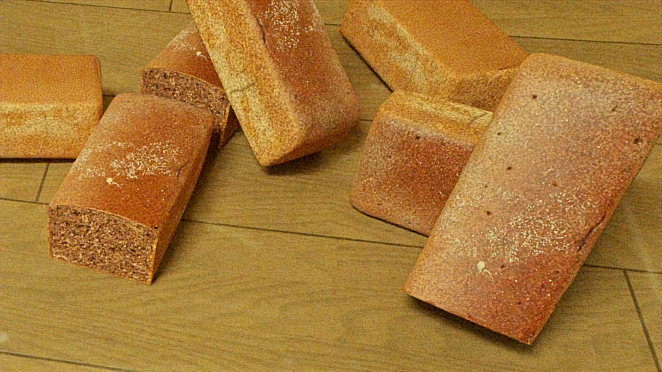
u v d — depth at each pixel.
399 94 0.755
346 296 0.730
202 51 0.860
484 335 0.699
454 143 0.706
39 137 0.825
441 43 0.856
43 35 1.017
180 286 0.741
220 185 0.830
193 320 0.715
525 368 0.676
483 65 0.831
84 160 0.753
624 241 0.768
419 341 0.696
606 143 0.605
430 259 0.667
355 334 0.702
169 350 0.693
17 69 0.844
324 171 0.841
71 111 0.805
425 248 0.672
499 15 1.024
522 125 0.627
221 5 0.791
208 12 0.806
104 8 1.056
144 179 0.729
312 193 0.820
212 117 0.804
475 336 0.698
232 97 0.813
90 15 1.045
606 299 0.723
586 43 0.979
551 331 0.701
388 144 0.734
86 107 0.803
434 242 0.665
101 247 0.733
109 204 0.706
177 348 0.695
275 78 0.769
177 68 0.840
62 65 0.849
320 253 0.765
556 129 0.616
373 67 0.930
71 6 1.060
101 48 0.996
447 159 0.714
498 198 0.638
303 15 0.798
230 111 0.838
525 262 0.634
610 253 0.759
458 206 0.654
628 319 0.708
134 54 0.986
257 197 0.817
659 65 0.946
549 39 0.987
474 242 0.648
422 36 0.864
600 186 0.610
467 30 0.874
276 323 0.711
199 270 0.753
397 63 0.891
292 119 0.767
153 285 0.742
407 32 0.871
